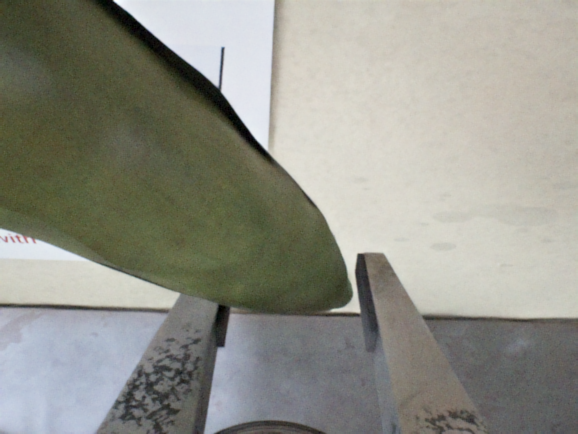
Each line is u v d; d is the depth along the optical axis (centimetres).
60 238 6.6
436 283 37.3
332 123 25.4
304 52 22.2
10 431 32.7
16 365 35.5
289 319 39.4
